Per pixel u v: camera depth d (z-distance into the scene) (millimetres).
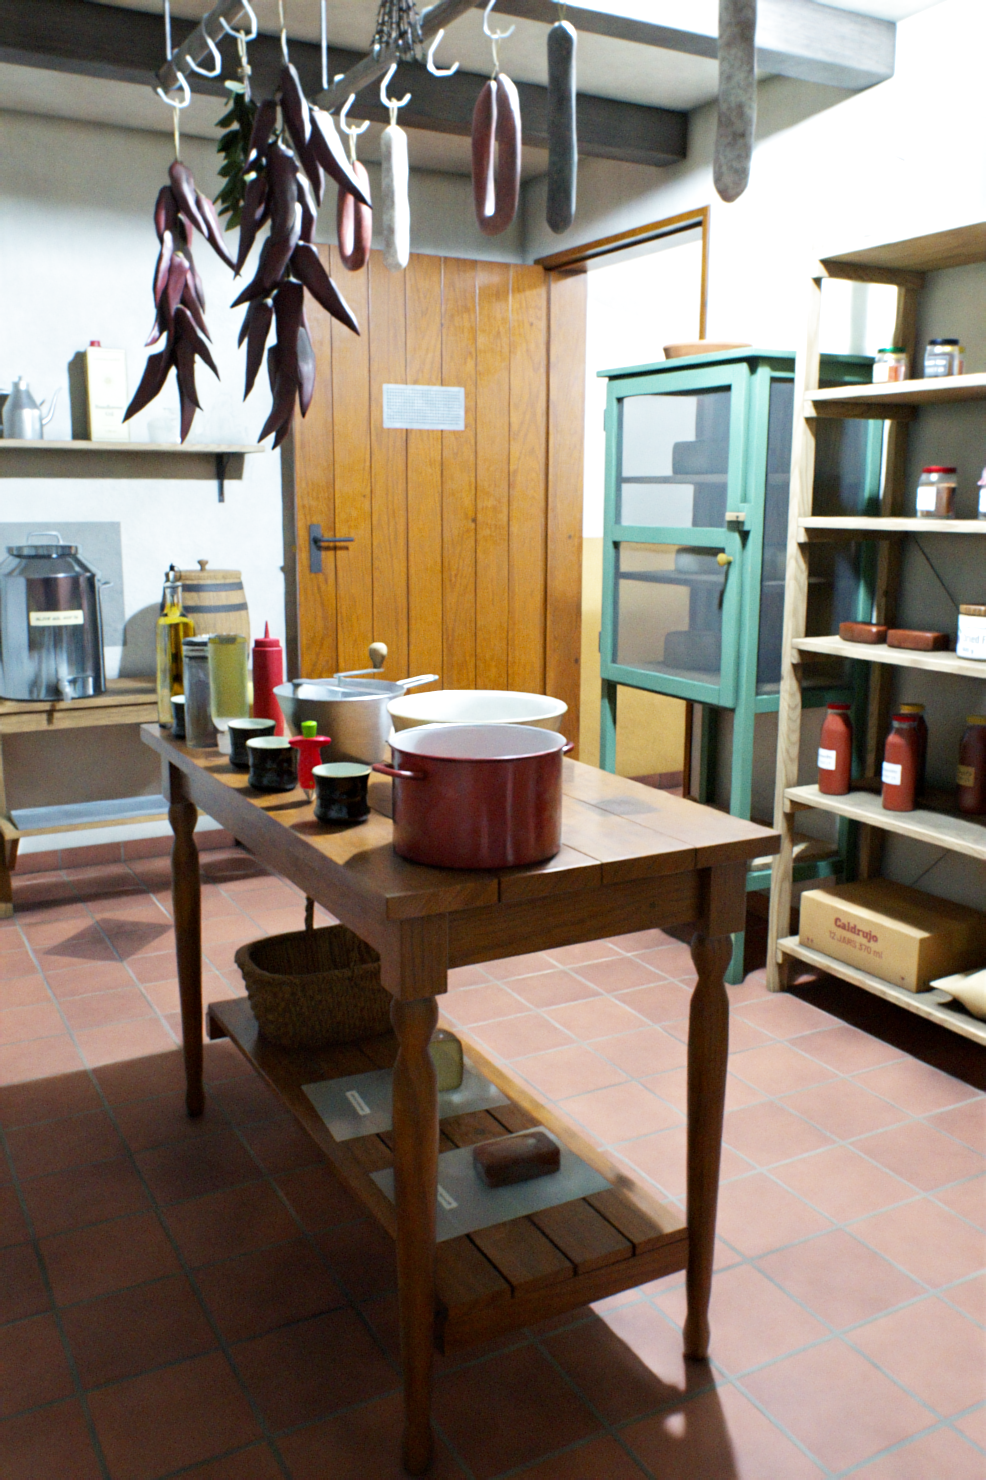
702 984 1651
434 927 1405
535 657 4566
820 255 2698
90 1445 1593
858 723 3153
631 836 1577
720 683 2997
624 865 1485
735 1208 2129
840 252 2646
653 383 3128
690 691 3104
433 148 3960
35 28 2741
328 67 3063
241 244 1700
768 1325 1829
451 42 3031
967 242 2524
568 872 1446
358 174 2294
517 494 4417
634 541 3260
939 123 2460
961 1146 2336
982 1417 1648
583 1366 1741
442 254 4305
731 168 1388
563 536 4592
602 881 1474
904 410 2908
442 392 4217
